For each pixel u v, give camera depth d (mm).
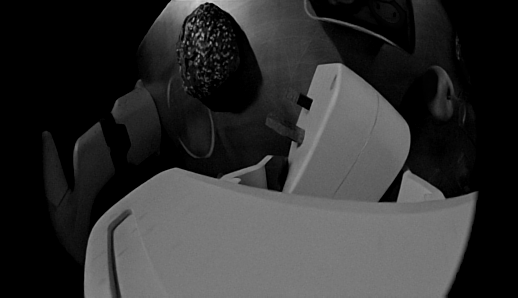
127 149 194
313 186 53
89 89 398
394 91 105
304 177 53
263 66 154
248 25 136
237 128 203
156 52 190
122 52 666
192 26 117
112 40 482
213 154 242
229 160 235
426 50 52
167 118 250
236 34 145
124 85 276
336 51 118
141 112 220
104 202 571
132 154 216
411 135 110
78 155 78
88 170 100
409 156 121
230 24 130
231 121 201
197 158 264
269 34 135
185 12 143
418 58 67
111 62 574
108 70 563
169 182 58
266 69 154
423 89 69
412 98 93
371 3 55
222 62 139
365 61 109
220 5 130
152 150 281
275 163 81
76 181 69
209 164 258
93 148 114
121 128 175
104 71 522
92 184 109
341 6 69
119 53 635
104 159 139
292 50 135
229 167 242
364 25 75
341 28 105
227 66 144
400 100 104
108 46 486
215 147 234
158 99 238
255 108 181
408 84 90
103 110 584
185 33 120
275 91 163
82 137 92
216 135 222
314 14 77
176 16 149
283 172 87
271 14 123
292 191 58
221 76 152
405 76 89
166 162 324
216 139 225
